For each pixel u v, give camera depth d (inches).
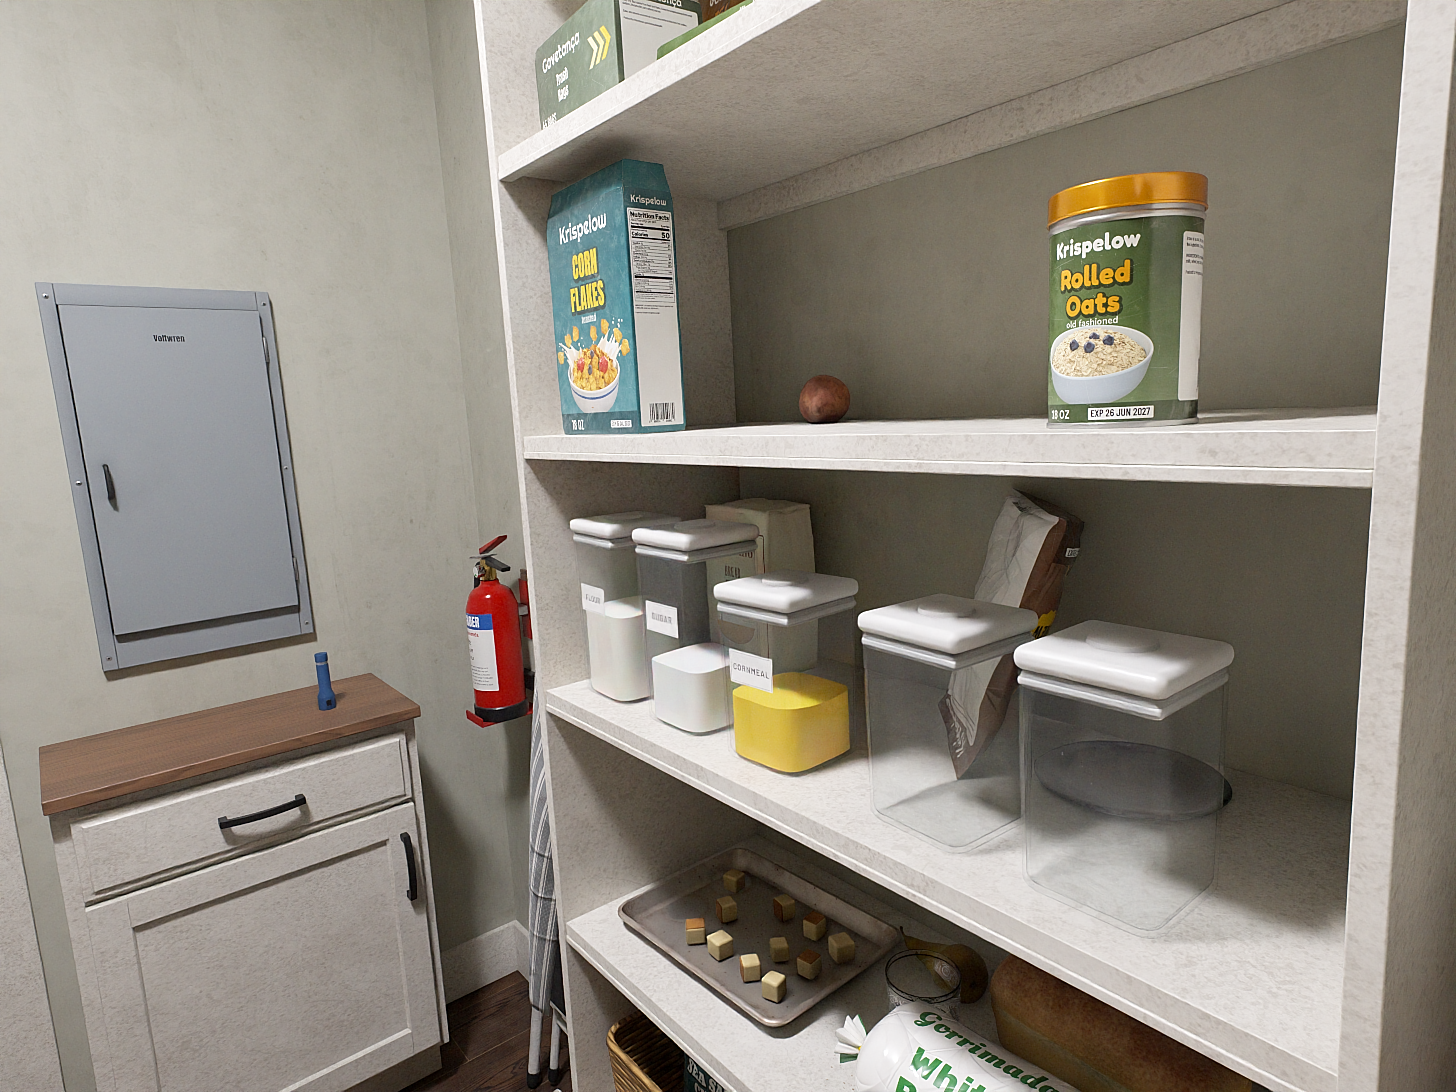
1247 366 30.28
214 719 69.63
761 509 44.46
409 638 82.54
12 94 61.53
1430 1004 19.78
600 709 42.37
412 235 79.41
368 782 68.90
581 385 41.31
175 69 67.25
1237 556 31.39
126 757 62.46
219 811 62.43
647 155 39.95
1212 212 30.48
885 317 42.38
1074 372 21.97
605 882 49.26
